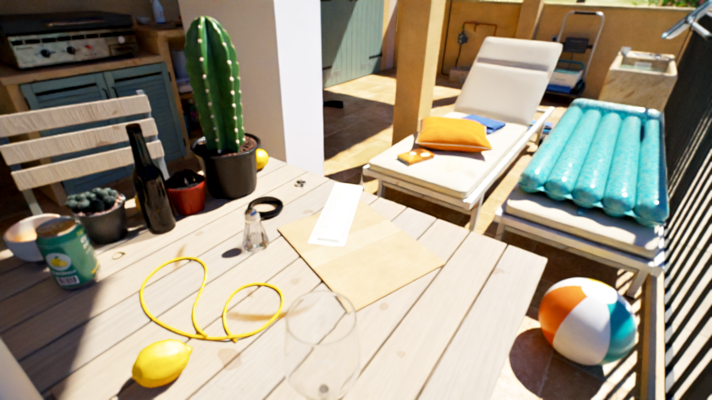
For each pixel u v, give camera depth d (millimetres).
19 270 660
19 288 622
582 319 1215
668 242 1706
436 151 2126
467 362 514
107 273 657
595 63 4359
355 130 3410
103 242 723
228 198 877
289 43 1734
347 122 3597
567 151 1869
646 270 1395
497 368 507
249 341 539
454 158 2031
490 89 2737
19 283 633
